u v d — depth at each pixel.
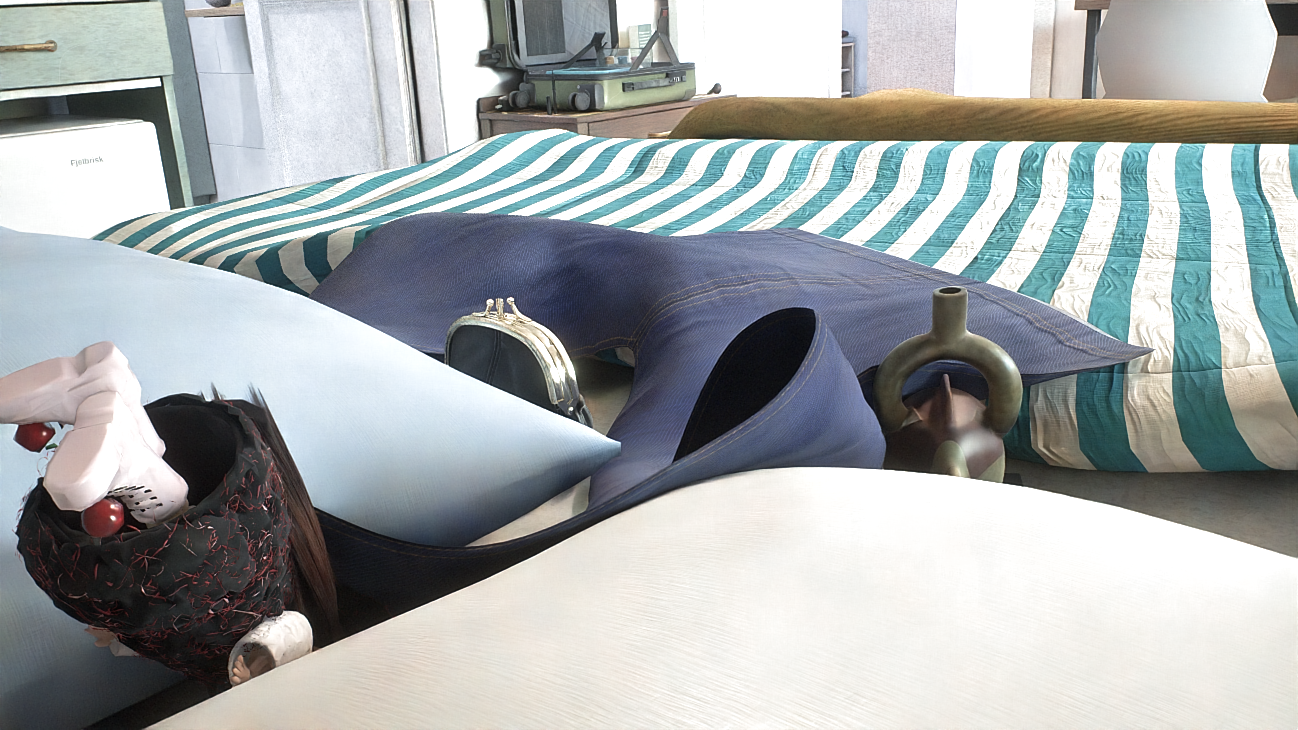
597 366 0.767
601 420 0.668
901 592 0.194
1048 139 1.291
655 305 0.659
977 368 0.469
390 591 0.345
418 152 3.401
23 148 2.010
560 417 0.488
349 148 3.585
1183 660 0.170
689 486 0.327
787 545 0.225
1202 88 2.836
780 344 0.397
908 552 0.213
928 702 0.159
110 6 2.078
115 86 2.137
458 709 0.175
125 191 2.150
